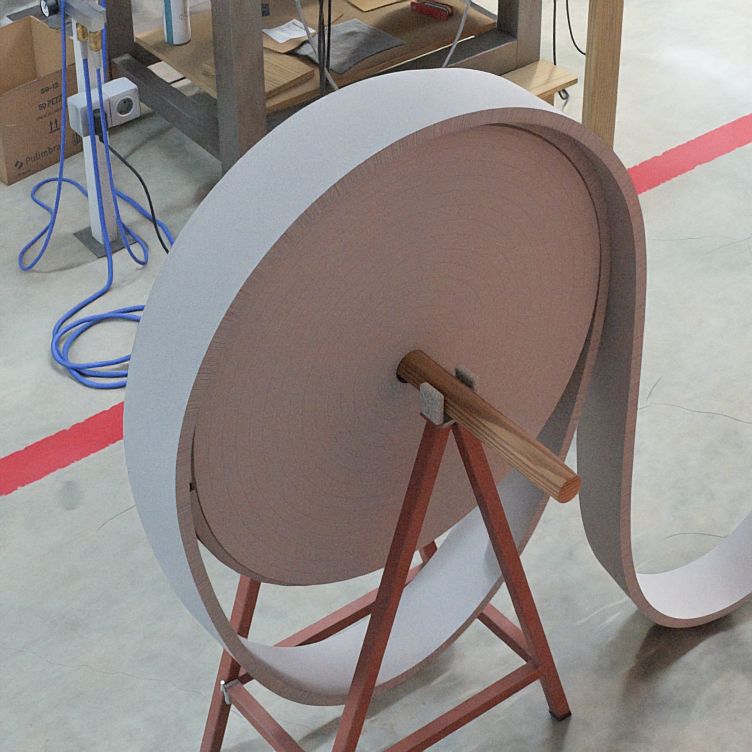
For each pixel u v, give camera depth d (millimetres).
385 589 2341
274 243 1954
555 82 4212
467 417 2171
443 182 2135
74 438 3382
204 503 2147
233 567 2245
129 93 3647
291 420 2174
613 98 3882
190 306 2000
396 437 2325
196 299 1995
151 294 2080
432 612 2678
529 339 2404
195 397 2002
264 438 2159
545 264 2344
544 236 2313
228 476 2151
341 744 2460
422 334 2253
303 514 2281
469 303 2283
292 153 2014
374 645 2374
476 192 2183
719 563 3045
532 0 4182
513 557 2483
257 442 2154
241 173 2027
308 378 2156
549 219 2302
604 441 2642
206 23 4257
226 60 3714
